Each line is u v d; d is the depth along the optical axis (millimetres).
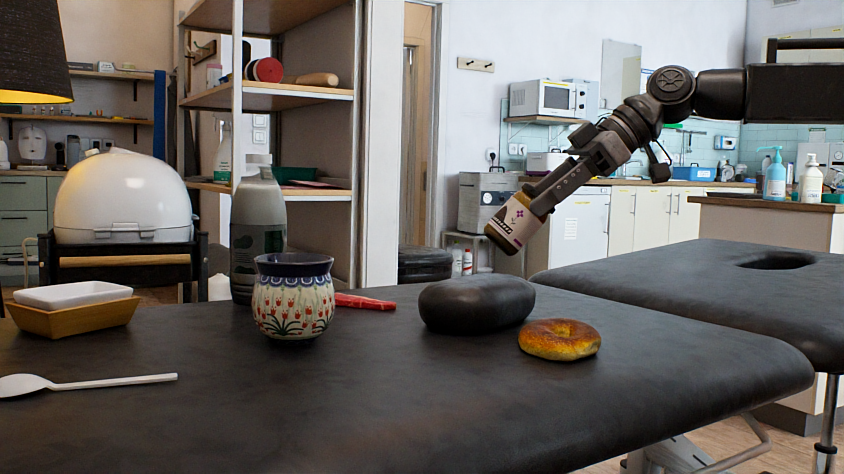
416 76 6251
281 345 769
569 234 4596
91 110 4856
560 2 5112
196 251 1462
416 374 675
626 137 921
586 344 749
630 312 1009
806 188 2390
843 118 836
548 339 747
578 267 1414
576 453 598
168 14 5067
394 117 2216
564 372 704
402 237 6480
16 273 2600
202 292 1464
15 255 4357
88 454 468
